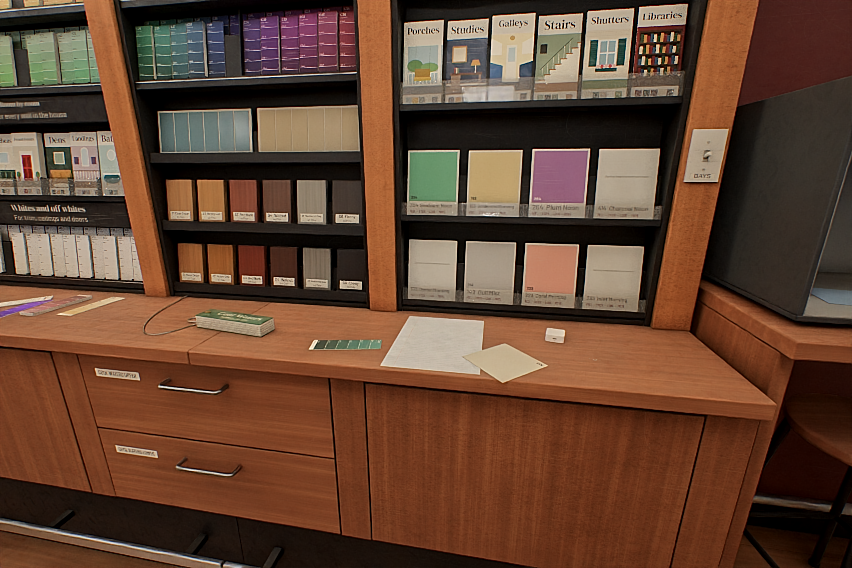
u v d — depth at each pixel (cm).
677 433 75.9
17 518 128.1
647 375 77.8
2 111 120.8
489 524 90.3
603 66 90.9
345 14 98.0
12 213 131.0
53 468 112.8
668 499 80.3
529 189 102.0
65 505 121.6
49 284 135.6
